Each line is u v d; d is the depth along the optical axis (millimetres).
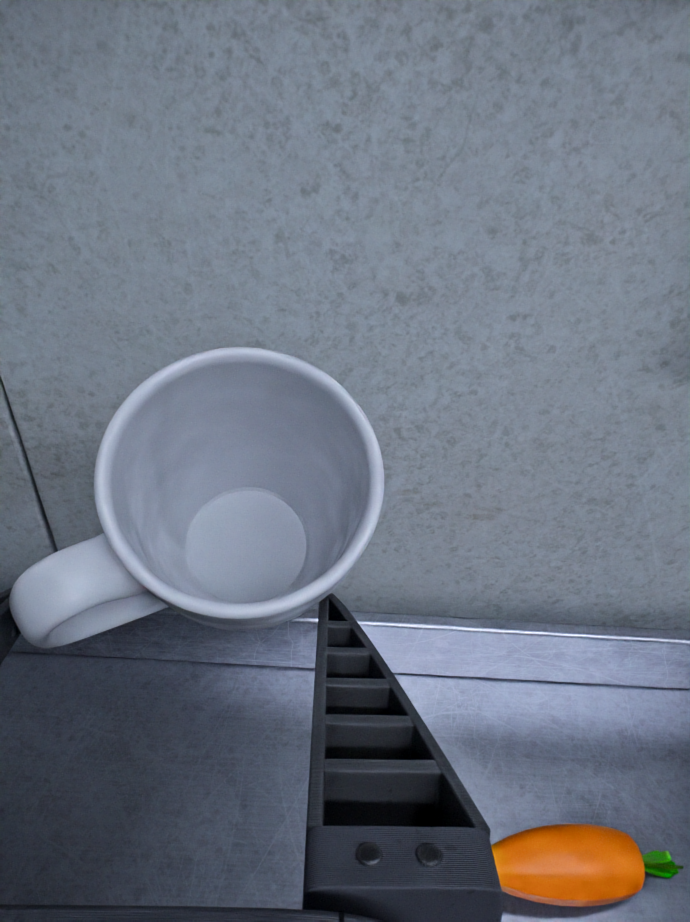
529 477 407
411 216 306
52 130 285
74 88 275
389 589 479
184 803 427
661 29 257
